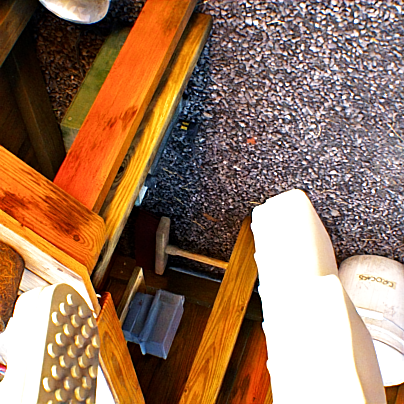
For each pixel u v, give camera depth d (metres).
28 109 2.096
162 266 2.711
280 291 0.136
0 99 1.999
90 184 1.387
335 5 1.606
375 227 2.232
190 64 1.657
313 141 1.994
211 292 2.787
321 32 1.679
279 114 1.955
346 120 1.882
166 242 2.613
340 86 1.799
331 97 1.834
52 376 0.155
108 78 1.520
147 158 1.527
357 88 1.790
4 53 1.775
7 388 0.151
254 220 0.153
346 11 1.606
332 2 1.592
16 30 1.802
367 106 1.829
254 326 2.758
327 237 0.159
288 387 0.123
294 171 2.128
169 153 2.255
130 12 1.815
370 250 2.336
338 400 0.116
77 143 1.438
